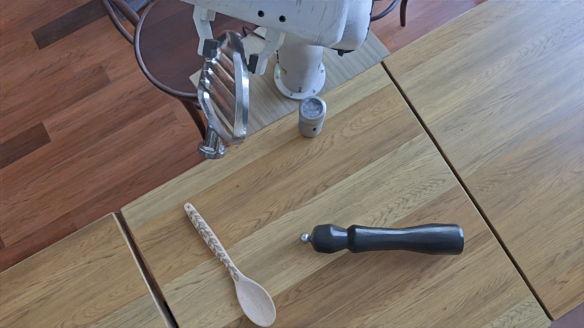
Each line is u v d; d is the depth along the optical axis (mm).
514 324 732
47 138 1591
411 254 755
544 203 771
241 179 782
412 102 809
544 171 783
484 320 733
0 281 749
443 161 787
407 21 1676
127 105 1614
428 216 768
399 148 792
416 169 784
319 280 747
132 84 1630
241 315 737
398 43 1658
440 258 754
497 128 799
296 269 751
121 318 736
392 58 826
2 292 745
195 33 1181
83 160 1574
